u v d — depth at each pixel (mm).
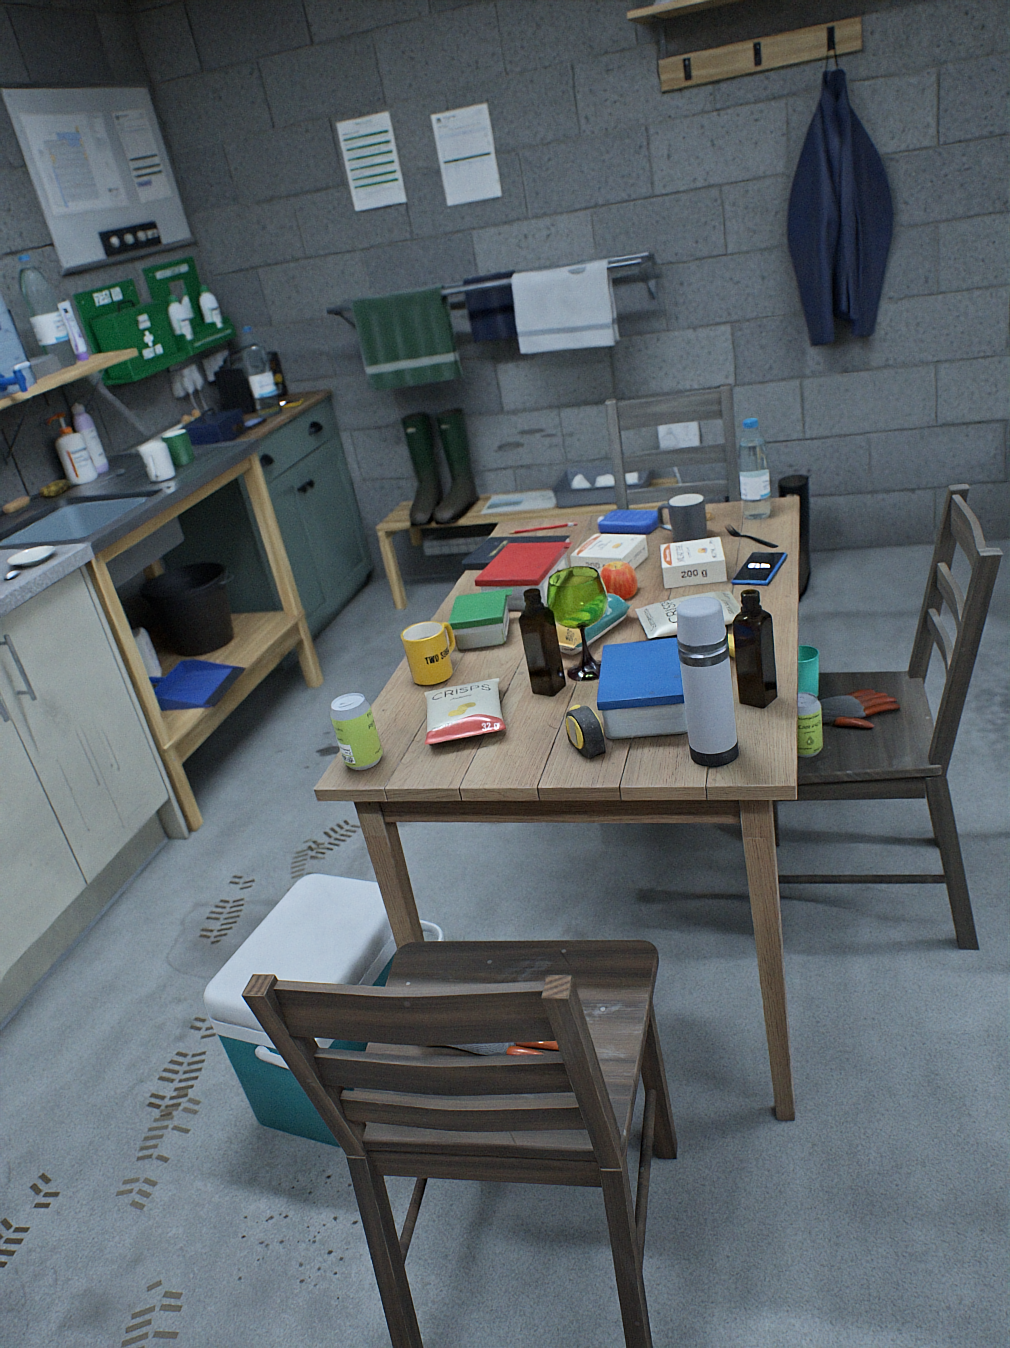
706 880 2409
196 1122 2043
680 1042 2003
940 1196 1639
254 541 3644
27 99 3206
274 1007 1182
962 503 1935
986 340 3474
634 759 1563
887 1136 1748
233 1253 1774
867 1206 1646
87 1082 2193
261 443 3688
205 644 3401
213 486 3145
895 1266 1556
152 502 2842
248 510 3595
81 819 2569
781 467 3864
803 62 3238
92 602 2629
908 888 2266
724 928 2258
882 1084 1839
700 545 2151
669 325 3735
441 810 1671
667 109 3403
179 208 3927
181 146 3896
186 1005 2350
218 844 2919
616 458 2855
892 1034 1931
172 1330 1671
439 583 4412
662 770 1523
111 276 3575
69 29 3416
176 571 3516
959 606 1873
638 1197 1538
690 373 3789
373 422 4226
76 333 3197
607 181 3555
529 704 1775
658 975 2170
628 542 2241
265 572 3696
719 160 3433
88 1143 2045
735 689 1694
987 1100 1774
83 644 2594
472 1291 1639
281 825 2947
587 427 3992
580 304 3477
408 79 3572
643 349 3793
